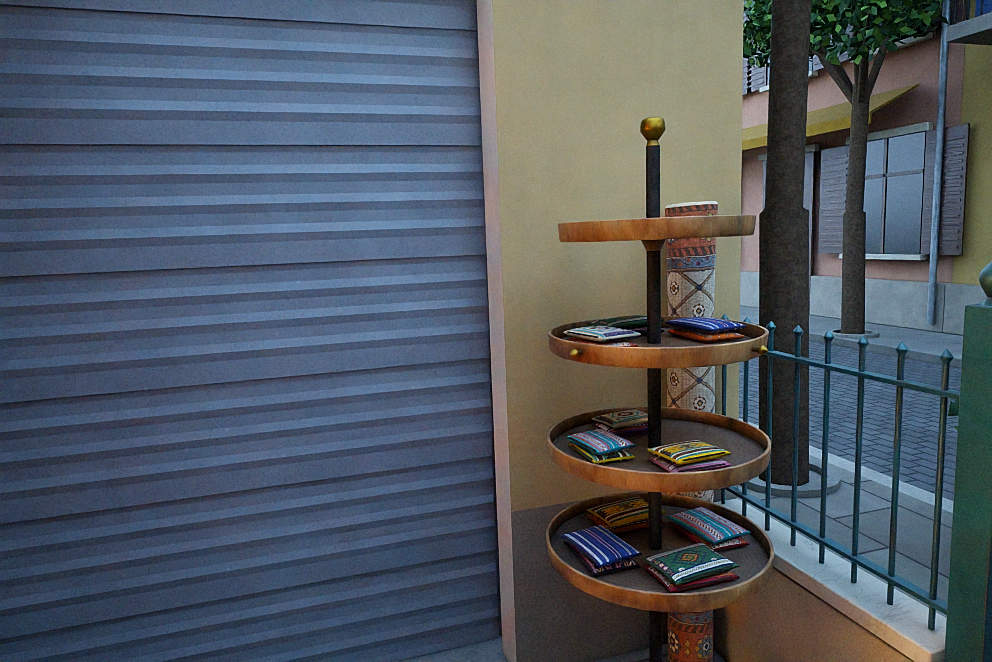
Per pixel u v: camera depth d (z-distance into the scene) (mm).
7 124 1612
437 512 2095
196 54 1713
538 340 1900
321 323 1905
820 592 1642
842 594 1581
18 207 1642
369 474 2017
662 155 1947
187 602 1906
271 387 1895
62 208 1670
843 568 1698
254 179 1797
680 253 1852
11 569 1762
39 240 1663
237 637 1969
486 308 2045
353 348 1941
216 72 1732
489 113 1843
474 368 2070
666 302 2009
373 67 1848
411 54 1869
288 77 1783
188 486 1860
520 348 1887
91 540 1808
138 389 1785
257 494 1928
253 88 1763
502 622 2128
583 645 2068
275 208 1822
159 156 1725
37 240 1662
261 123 1780
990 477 1242
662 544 1637
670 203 1973
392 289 1953
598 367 1967
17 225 1650
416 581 2113
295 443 1934
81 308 1720
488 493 2144
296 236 1846
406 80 1875
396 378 2000
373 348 1959
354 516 2021
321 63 1806
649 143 1484
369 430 1994
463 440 2087
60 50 1625
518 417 1910
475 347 2053
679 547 1619
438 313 2003
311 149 1832
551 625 2025
